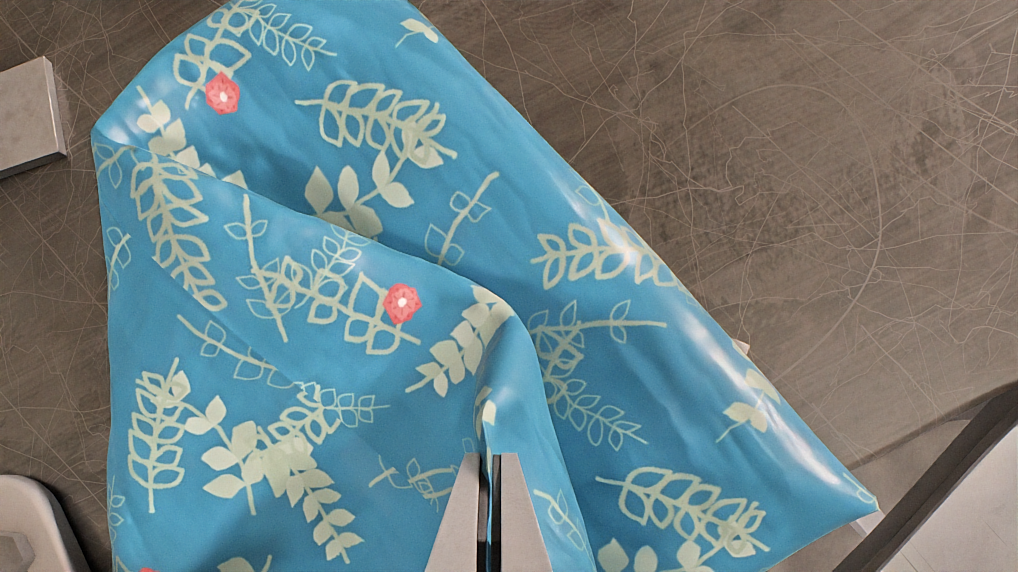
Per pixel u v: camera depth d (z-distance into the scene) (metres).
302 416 0.243
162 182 0.219
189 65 0.234
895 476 1.049
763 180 0.240
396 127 0.226
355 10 0.225
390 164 0.230
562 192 0.217
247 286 0.225
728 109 0.241
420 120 0.223
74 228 0.279
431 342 0.228
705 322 0.216
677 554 0.228
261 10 0.229
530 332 0.229
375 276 0.225
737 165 0.241
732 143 0.241
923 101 0.230
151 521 0.253
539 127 0.251
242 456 0.249
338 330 0.230
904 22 0.230
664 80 0.244
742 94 0.240
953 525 0.378
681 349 0.213
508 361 0.195
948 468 0.400
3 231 0.284
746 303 0.243
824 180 0.237
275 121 0.239
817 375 0.241
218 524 0.253
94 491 0.282
